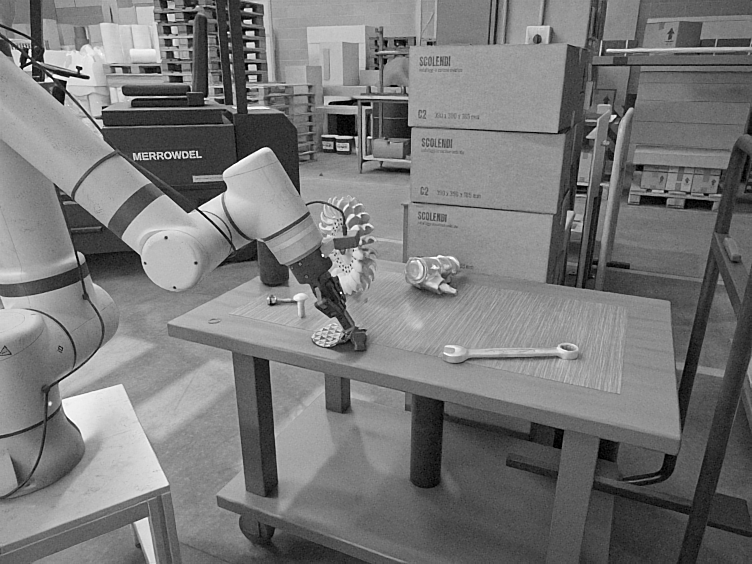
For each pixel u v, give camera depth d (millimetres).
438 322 1219
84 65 7856
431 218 1573
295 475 1452
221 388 2176
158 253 855
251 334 1160
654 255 3815
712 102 6323
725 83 6506
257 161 957
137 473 1028
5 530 898
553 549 1078
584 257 3030
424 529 1282
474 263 1567
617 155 2358
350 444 1574
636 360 1063
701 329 1254
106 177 839
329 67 9208
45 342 986
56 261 1061
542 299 1347
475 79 1407
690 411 2044
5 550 874
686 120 6492
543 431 1924
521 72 1355
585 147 5909
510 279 1481
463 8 2563
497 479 1441
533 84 1352
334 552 1433
